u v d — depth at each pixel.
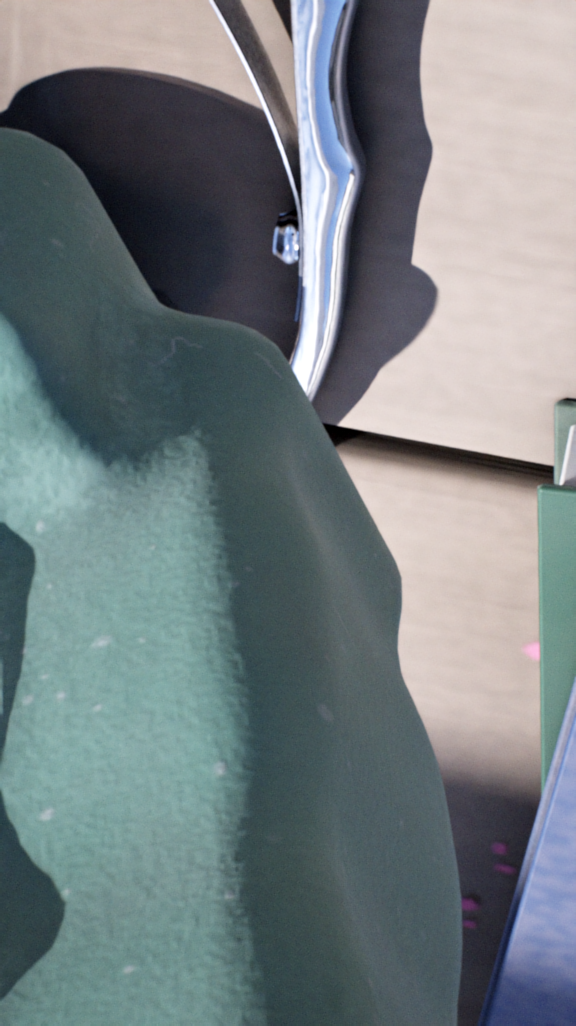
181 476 0.092
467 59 0.236
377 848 0.085
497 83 0.237
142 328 0.097
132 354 0.096
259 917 0.075
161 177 0.256
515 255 0.254
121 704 0.084
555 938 0.302
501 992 0.315
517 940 0.305
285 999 0.072
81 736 0.083
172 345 0.097
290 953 0.074
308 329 0.259
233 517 0.089
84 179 0.100
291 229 0.250
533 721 0.317
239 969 0.073
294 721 0.082
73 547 0.091
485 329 0.263
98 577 0.089
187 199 0.258
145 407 0.095
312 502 0.097
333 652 0.086
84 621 0.087
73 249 0.096
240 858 0.078
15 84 0.251
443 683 0.314
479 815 0.336
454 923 0.091
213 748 0.081
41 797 0.083
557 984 0.311
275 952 0.074
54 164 0.098
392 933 0.084
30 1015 0.075
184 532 0.089
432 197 0.251
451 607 0.302
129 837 0.080
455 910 0.091
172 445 0.094
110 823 0.081
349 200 0.245
